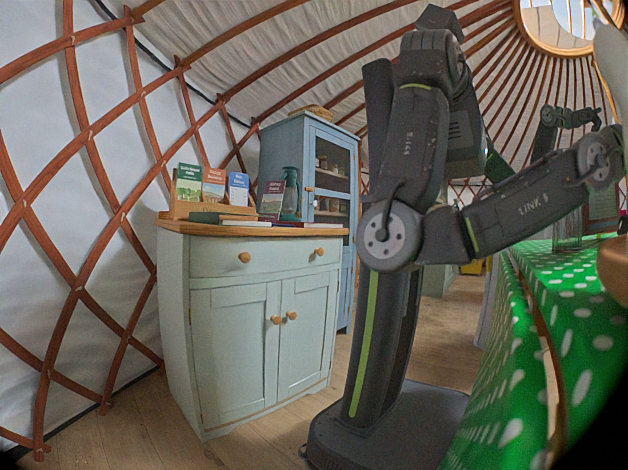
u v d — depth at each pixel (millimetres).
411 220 252
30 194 369
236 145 1581
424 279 2263
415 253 242
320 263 888
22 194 342
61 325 407
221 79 1296
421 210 287
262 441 514
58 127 486
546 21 866
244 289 663
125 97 779
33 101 369
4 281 264
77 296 503
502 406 59
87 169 630
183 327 532
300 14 1042
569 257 180
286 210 1093
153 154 984
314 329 857
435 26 426
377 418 401
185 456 370
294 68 1435
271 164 1516
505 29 1277
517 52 1470
